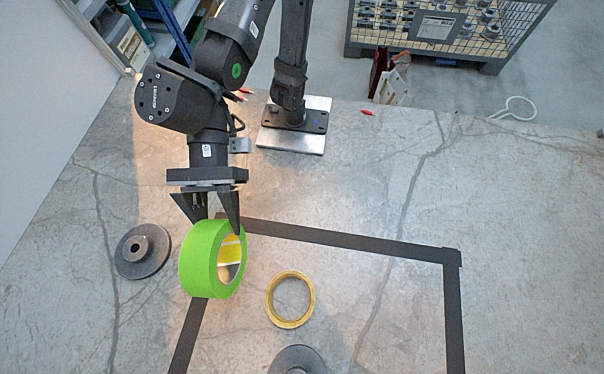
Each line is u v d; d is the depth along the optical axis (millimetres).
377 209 615
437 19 1663
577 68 1984
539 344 502
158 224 602
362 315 523
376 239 586
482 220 603
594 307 528
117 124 719
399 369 486
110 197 630
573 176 649
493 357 493
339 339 506
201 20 1753
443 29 1713
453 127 711
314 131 678
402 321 519
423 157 673
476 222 601
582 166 661
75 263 566
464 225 599
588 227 596
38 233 594
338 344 503
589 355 494
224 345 503
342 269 560
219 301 535
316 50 2073
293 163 667
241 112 734
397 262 565
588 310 526
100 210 616
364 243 582
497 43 1901
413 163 666
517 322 517
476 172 654
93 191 636
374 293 540
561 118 1792
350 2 1658
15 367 489
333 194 631
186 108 298
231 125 387
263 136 684
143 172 657
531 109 1824
